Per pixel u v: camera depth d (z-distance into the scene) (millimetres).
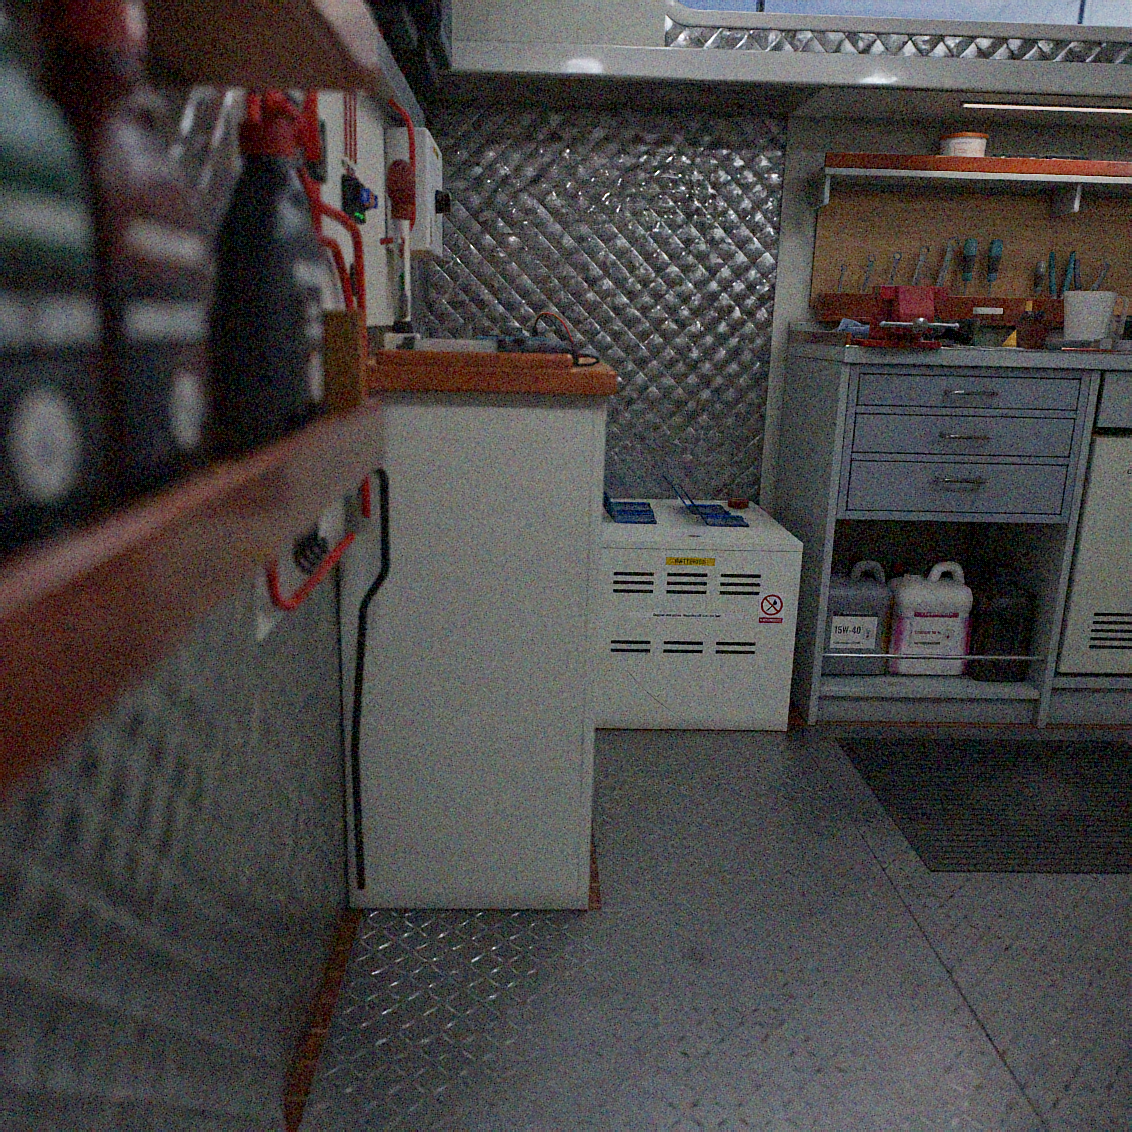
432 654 1447
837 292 2491
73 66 392
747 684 2241
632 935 1495
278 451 480
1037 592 2342
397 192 1446
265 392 651
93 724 278
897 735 2261
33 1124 516
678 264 2525
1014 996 1381
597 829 1805
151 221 399
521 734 1482
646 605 2188
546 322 2552
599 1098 1179
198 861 767
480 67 2078
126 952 632
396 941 1465
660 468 2654
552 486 1390
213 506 376
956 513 2197
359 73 673
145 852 660
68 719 261
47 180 314
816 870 1688
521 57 2075
